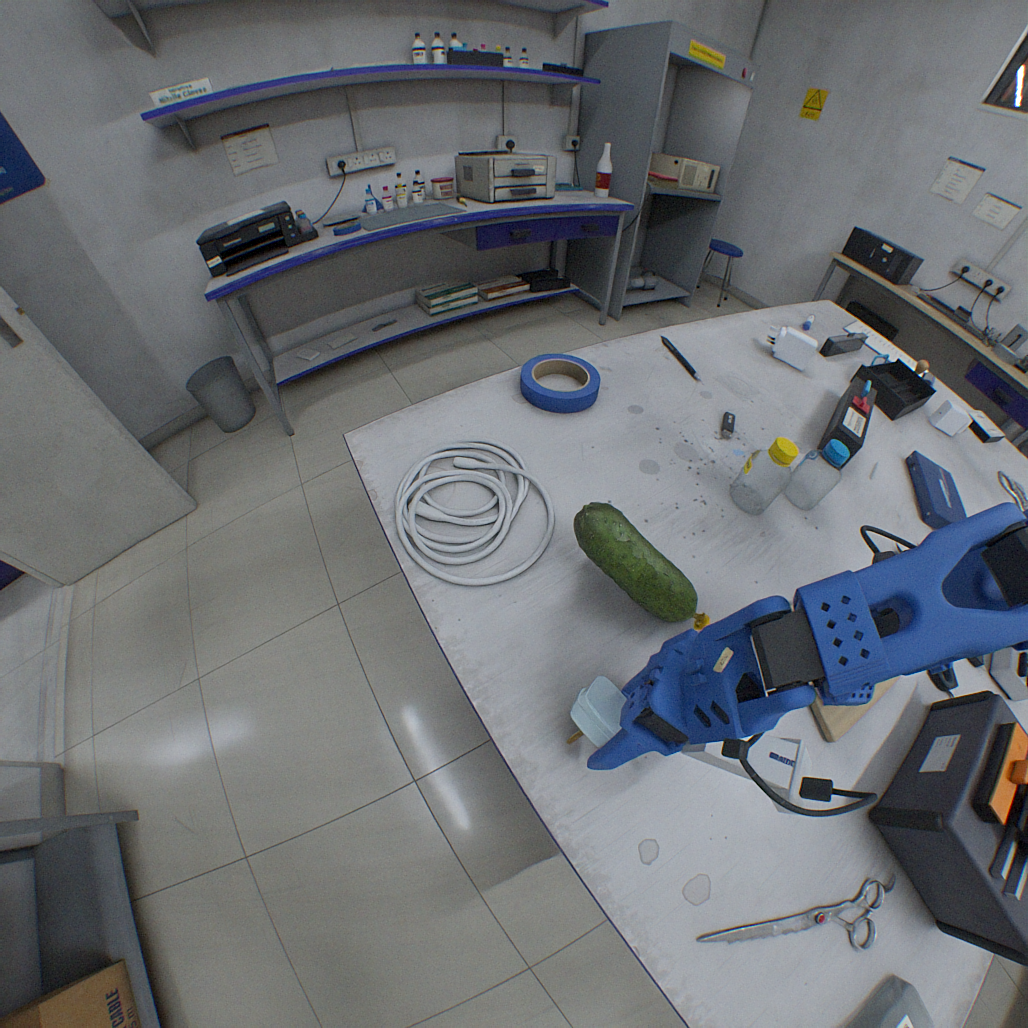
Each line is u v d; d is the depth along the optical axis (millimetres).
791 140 1421
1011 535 85
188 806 738
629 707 204
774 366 575
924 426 530
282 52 670
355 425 1560
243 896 629
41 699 815
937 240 1095
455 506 387
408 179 1335
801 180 1546
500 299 1913
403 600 1131
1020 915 92
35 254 649
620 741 211
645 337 590
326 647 1042
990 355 908
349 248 1068
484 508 379
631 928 188
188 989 456
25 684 831
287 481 1391
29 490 749
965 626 89
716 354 576
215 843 696
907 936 145
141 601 1081
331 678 993
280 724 908
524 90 1159
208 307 1279
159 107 549
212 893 616
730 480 413
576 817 237
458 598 334
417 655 1041
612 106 1182
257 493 1360
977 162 750
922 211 1079
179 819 711
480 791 847
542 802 244
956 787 154
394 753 892
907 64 723
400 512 368
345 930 621
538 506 388
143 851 636
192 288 1167
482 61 870
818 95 1120
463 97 1099
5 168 440
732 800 236
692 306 2347
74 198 628
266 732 891
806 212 1658
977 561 115
